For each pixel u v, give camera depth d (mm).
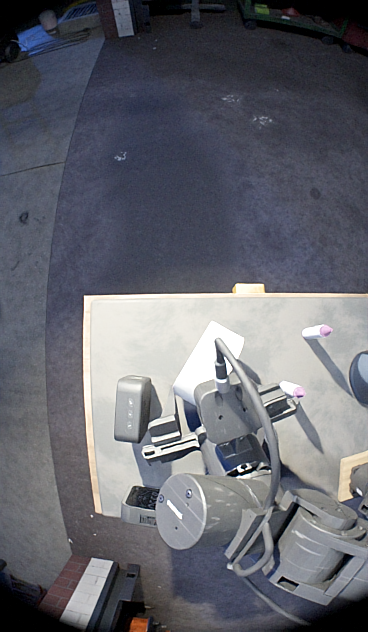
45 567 1049
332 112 1363
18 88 1428
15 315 1225
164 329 465
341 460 429
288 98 1371
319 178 1298
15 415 1168
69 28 1458
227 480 200
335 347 459
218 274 1239
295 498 183
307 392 451
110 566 1021
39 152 1334
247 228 1264
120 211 1278
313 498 184
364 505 334
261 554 178
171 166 1305
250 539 165
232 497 182
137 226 1268
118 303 470
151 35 1473
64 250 1259
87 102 1375
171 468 438
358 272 1239
